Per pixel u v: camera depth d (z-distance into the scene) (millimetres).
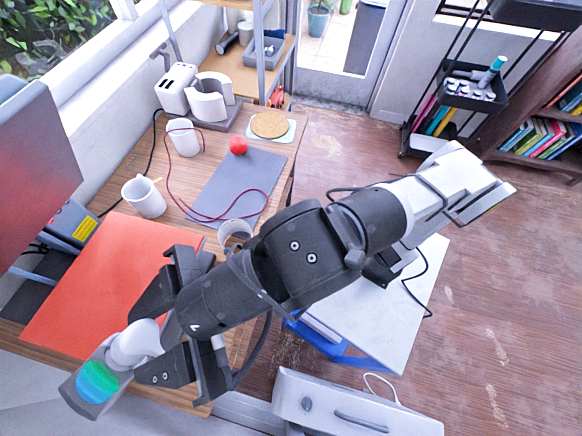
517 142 1785
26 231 392
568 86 1377
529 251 1579
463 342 1304
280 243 175
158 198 681
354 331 596
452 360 1258
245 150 804
